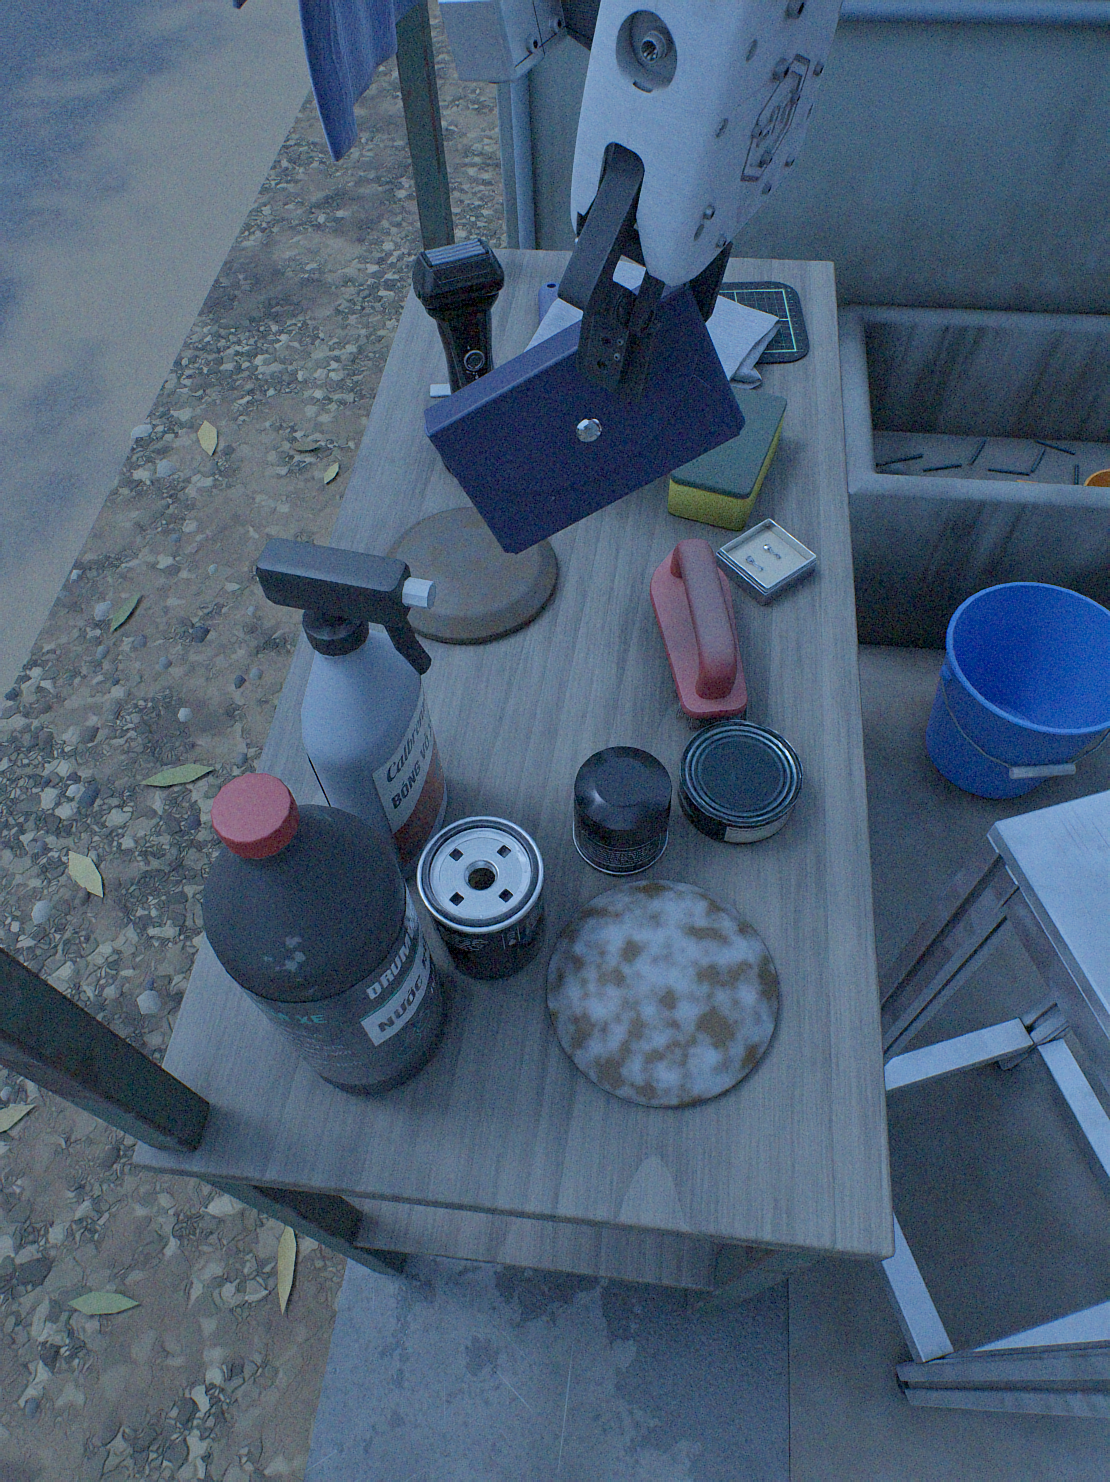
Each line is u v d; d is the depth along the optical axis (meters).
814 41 0.321
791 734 0.749
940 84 1.426
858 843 0.698
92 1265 1.274
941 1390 1.035
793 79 0.325
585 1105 0.608
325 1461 1.154
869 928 0.664
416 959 0.521
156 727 1.722
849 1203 0.575
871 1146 0.591
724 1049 0.604
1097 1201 1.273
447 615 0.796
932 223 1.592
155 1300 1.251
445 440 0.437
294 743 0.757
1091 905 0.626
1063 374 1.738
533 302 1.047
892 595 1.652
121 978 1.480
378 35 0.731
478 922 0.578
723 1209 0.575
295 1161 0.596
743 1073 0.607
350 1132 0.604
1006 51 1.383
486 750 0.749
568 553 0.854
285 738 0.760
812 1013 0.635
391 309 2.347
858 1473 1.130
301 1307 1.242
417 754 0.615
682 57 0.282
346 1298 1.243
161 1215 1.304
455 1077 0.620
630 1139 0.597
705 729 0.715
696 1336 1.210
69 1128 1.366
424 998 0.555
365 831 0.473
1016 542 1.523
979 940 0.741
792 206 1.595
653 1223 0.573
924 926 0.800
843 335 1.671
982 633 1.568
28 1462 1.165
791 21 0.294
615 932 0.643
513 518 0.480
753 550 0.836
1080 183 1.516
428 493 0.898
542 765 0.740
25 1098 1.390
